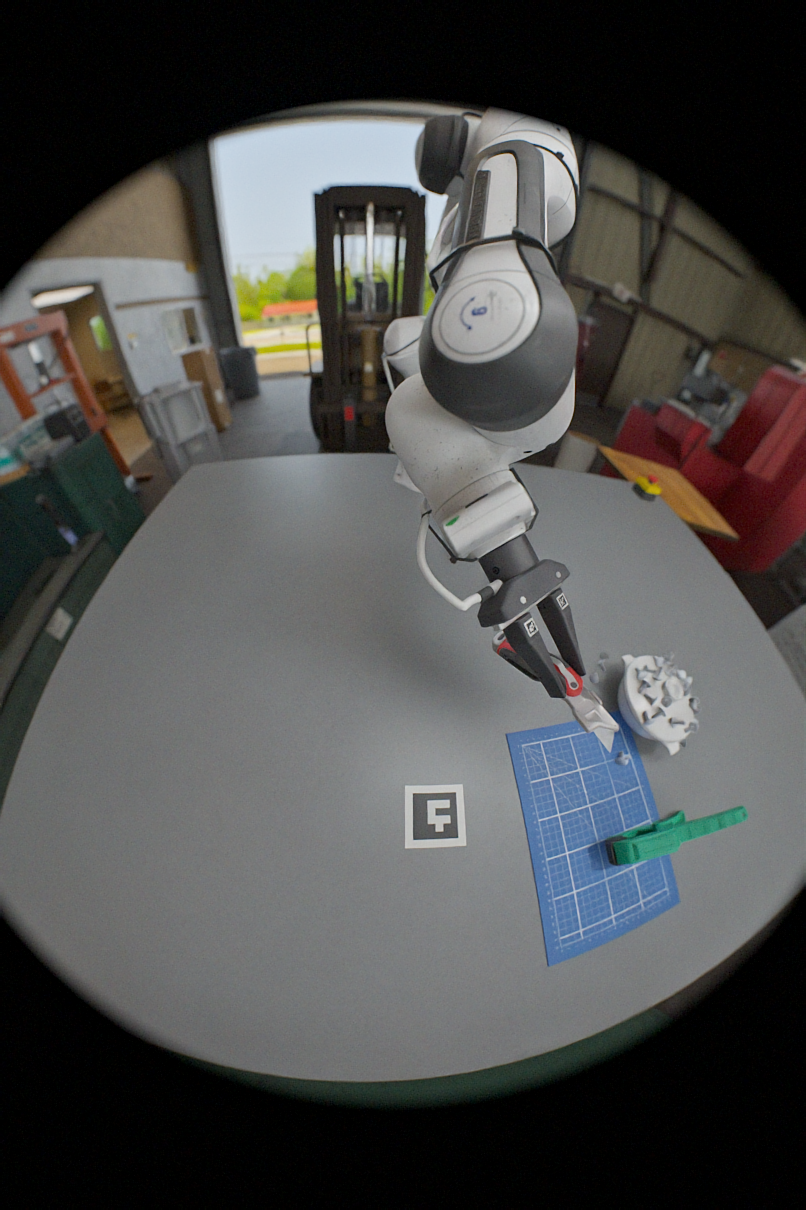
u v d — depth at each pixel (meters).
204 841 0.268
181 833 0.268
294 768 0.335
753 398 1.035
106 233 1.222
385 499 0.693
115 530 1.300
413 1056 0.135
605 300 3.472
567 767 0.340
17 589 1.077
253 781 0.320
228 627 0.456
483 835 0.295
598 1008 0.149
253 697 0.388
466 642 0.460
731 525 1.727
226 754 0.336
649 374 4.442
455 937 0.223
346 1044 0.143
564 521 0.687
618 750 0.350
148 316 2.307
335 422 2.354
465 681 0.420
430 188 0.197
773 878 0.186
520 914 0.235
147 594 0.489
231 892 0.237
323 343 1.813
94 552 1.196
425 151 0.148
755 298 2.231
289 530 0.610
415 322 0.429
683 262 2.492
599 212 2.269
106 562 1.288
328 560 0.558
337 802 0.314
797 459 1.059
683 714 0.308
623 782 0.321
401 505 0.679
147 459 2.712
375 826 0.300
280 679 0.408
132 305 1.995
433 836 0.294
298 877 0.258
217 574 0.526
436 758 0.352
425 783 0.333
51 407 1.506
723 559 1.838
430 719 0.384
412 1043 0.146
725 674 0.424
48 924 0.148
